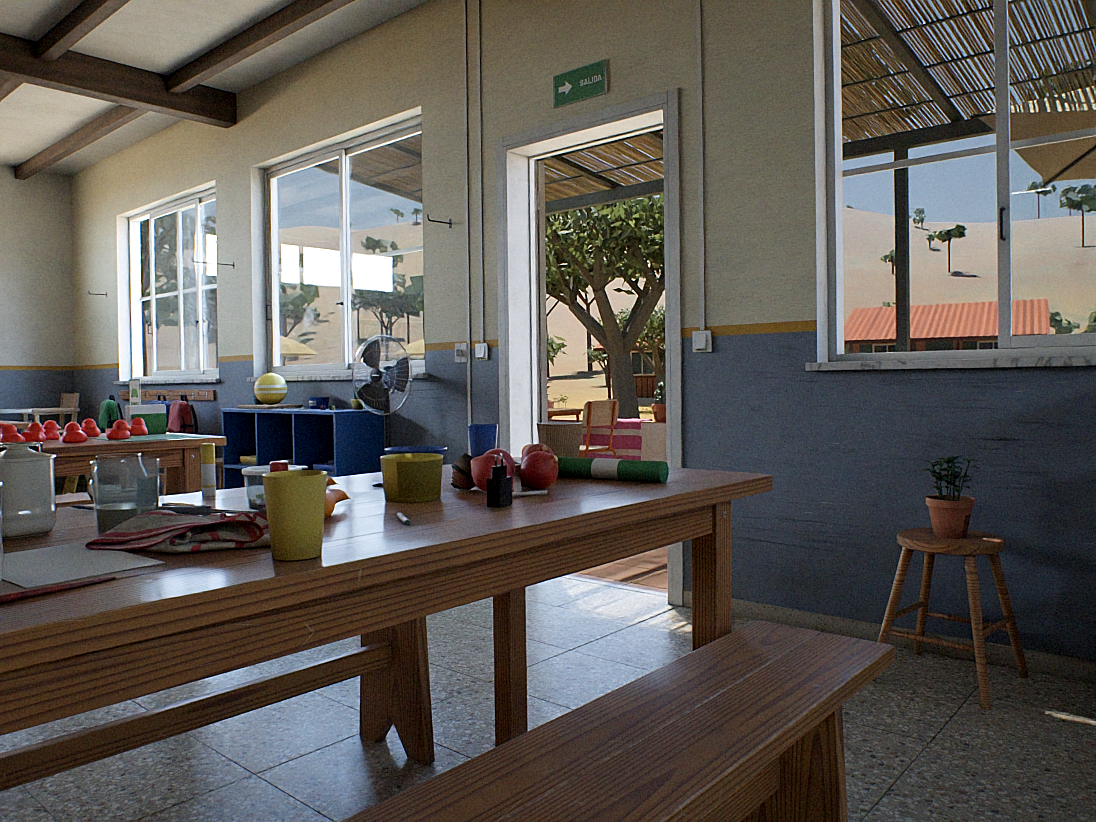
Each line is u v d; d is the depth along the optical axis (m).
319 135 5.054
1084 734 2.106
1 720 0.721
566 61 3.756
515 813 0.934
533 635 3.052
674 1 3.372
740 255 3.211
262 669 2.708
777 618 3.140
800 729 1.187
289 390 5.344
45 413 7.178
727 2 3.214
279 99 5.344
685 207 3.367
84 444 2.918
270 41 4.586
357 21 4.600
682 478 1.696
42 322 7.637
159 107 5.315
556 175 6.621
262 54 5.034
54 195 7.702
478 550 1.090
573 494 1.477
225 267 5.857
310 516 0.944
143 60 5.075
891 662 1.485
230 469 5.244
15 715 0.729
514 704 2.076
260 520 1.190
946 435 2.730
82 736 1.526
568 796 0.967
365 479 1.748
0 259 7.365
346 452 4.455
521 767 1.043
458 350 4.229
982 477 2.660
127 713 2.338
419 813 0.931
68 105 5.849
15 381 7.468
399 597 1.065
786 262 3.086
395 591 1.060
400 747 2.114
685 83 3.350
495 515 1.253
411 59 4.467
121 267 7.139
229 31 4.690
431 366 4.421
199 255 6.352
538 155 4.075
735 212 3.219
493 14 4.052
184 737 2.177
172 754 2.074
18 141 6.669
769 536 3.161
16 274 7.466
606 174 6.507
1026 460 2.573
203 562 0.937
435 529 1.139
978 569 2.674
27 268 7.535
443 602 1.123
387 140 4.827
